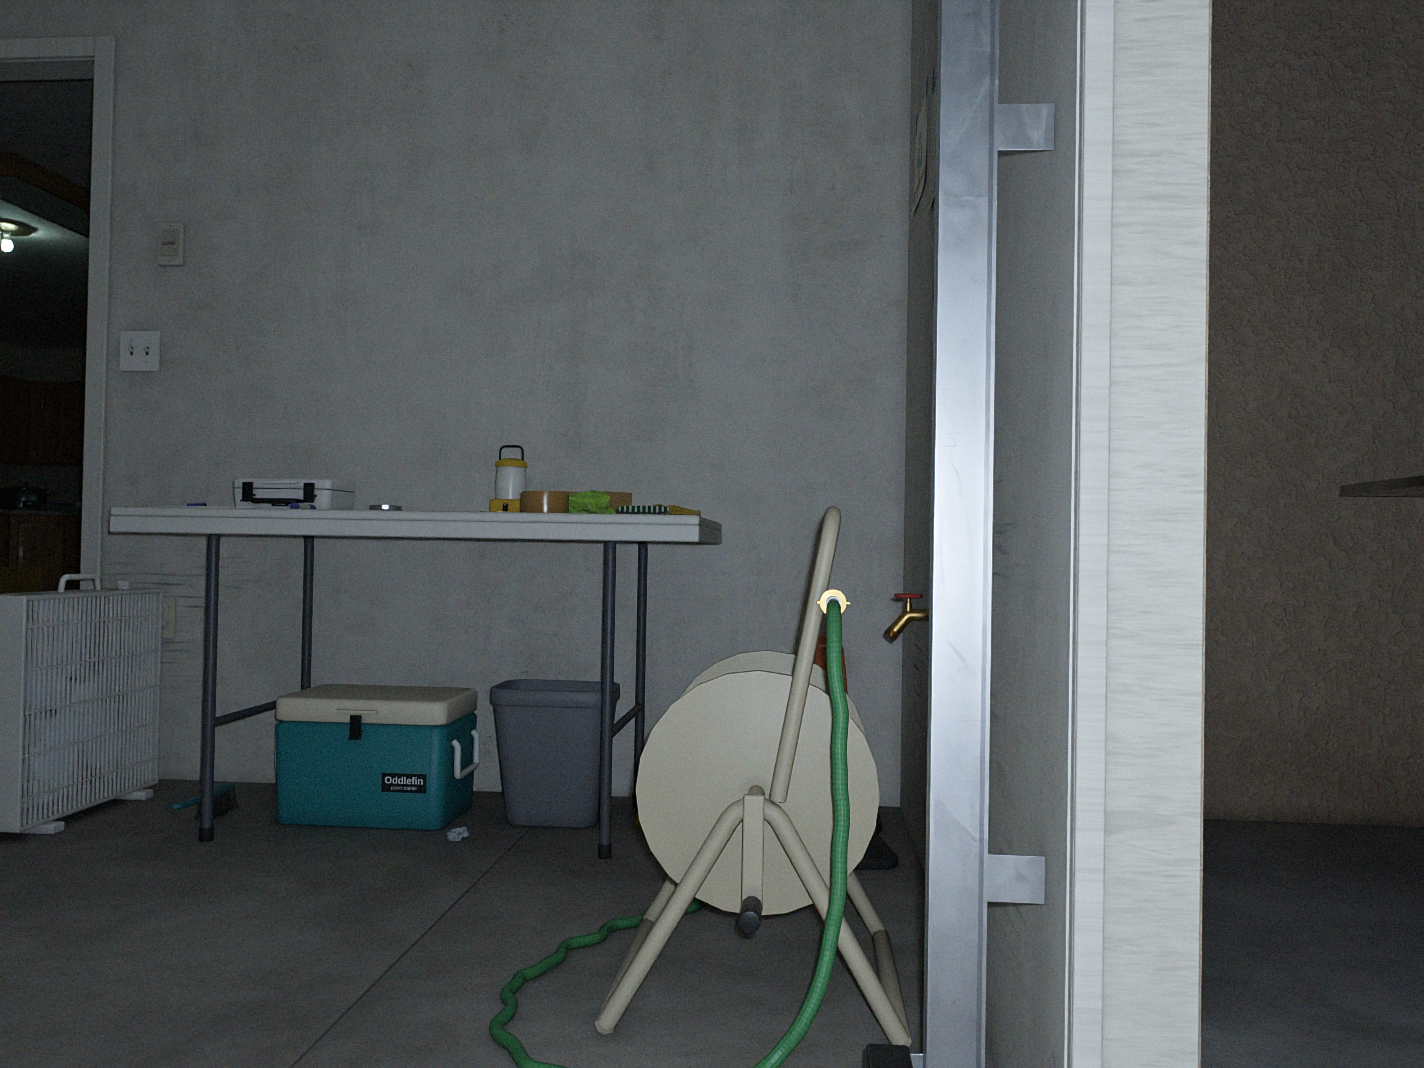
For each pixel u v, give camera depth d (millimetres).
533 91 2991
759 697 1517
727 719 1520
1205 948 1865
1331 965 1797
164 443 3064
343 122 3036
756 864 1431
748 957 1786
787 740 1466
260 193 3053
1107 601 1033
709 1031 1509
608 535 2288
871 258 2903
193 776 3039
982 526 1156
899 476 2887
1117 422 1042
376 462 3010
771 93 2934
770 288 2925
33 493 9921
